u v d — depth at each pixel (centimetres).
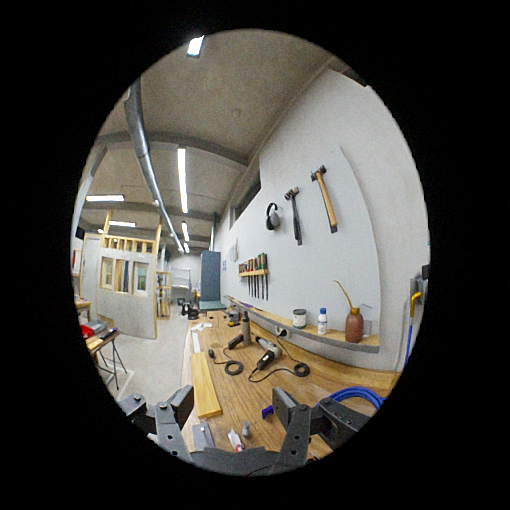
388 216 18.5
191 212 270.5
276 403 5.5
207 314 141.5
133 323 136.5
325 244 44.6
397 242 15.5
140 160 70.5
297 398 24.8
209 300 230.3
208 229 397.6
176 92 45.9
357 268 29.8
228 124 99.3
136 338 129.1
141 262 182.9
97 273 89.9
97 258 99.5
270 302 79.4
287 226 69.1
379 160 17.5
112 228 219.4
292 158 67.6
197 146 111.3
